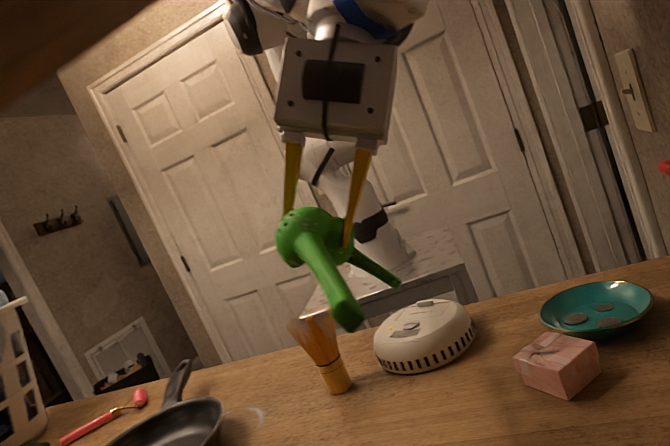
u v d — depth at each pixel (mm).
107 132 2350
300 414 548
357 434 463
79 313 3175
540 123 1718
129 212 2456
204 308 2469
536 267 1875
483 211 1876
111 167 2407
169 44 2087
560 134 1601
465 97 1781
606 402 369
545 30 1517
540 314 500
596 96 1532
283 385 644
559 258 1836
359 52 442
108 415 783
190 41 2063
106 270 3478
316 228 383
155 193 2366
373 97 435
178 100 2169
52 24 189
